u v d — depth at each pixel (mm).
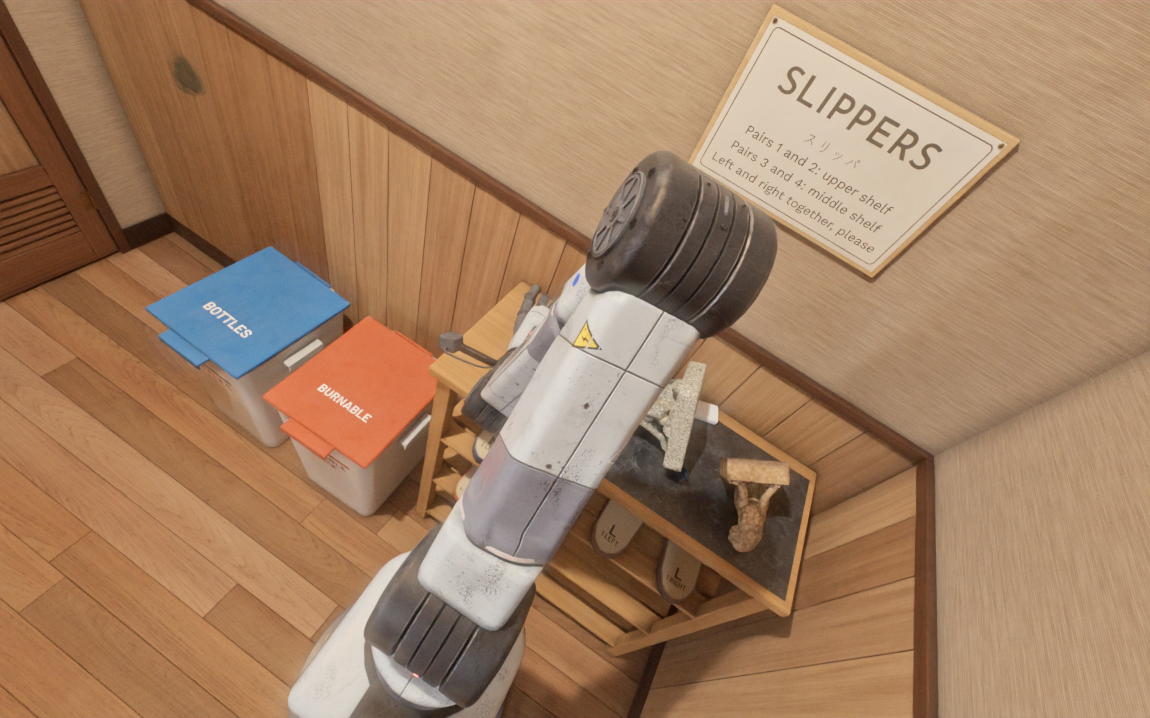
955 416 774
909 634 659
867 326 753
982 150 555
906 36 535
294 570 1262
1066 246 579
